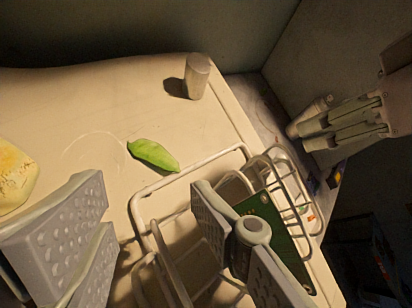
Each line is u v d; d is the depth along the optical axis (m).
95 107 0.167
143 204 0.157
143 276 0.134
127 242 0.138
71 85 0.161
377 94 0.110
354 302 0.938
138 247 0.141
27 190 0.105
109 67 0.195
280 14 0.418
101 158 0.152
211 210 0.061
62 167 0.131
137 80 0.209
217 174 0.214
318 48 0.422
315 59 0.442
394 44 0.100
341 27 0.353
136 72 0.213
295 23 0.444
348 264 1.016
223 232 0.051
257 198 0.094
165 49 0.300
